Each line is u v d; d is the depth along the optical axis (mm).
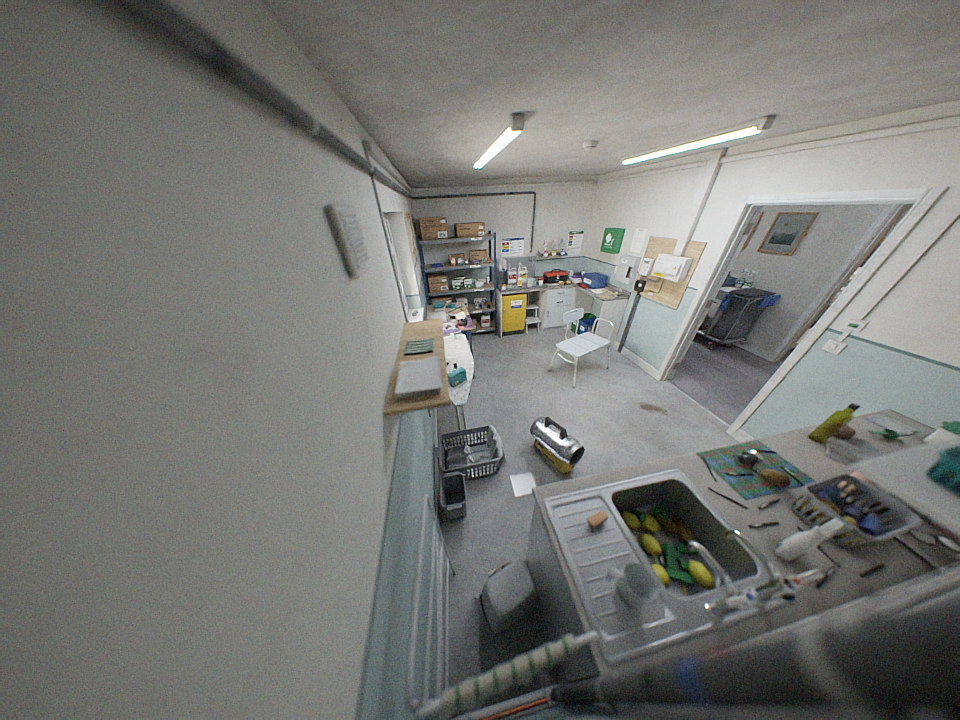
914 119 1266
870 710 134
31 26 174
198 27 263
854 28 623
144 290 223
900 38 669
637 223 3141
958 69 853
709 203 2291
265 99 381
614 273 3689
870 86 975
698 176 2350
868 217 2465
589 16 551
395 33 574
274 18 509
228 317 307
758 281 3423
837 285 2756
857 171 1466
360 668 497
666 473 1190
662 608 802
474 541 1724
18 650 139
